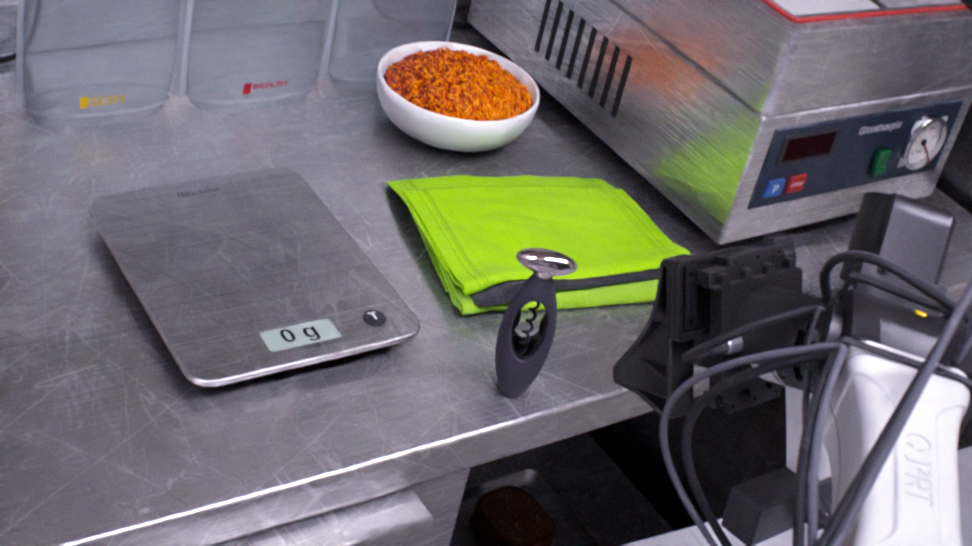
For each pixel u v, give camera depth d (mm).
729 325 801
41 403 932
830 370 613
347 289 1077
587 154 1377
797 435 793
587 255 1188
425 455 983
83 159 1192
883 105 1264
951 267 1341
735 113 1200
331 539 950
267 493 911
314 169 1253
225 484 907
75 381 958
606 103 1353
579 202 1258
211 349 985
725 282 793
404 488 1004
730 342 792
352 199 1224
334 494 952
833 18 1166
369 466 954
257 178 1182
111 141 1225
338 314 1049
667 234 1282
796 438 794
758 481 784
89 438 915
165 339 985
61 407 934
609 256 1193
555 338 1115
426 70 1311
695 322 808
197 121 1282
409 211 1227
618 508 1981
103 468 895
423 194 1218
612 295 1165
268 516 926
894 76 1245
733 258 802
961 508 1074
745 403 831
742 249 823
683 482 1996
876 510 539
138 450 916
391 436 980
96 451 906
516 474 1974
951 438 592
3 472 871
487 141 1291
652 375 853
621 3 1305
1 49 1307
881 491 550
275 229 1125
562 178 1313
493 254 1161
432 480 1018
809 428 566
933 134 1342
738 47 1181
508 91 1324
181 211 1119
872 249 740
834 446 633
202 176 1207
